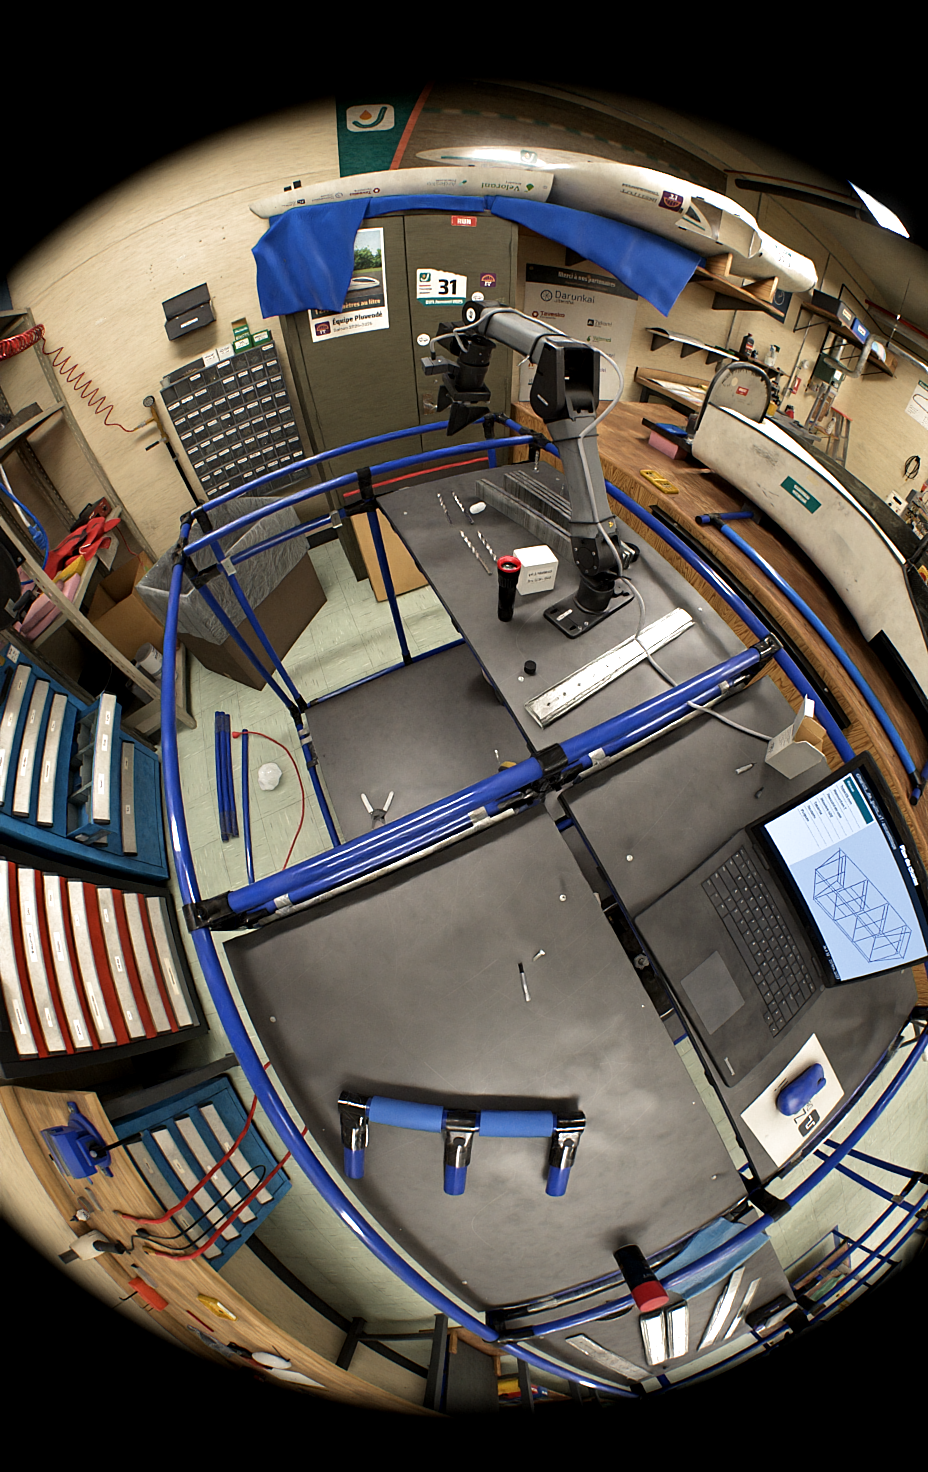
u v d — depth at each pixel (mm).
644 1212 243
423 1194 280
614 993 413
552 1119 317
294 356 794
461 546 740
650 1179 276
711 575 622
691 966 408
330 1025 393
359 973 425
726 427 837
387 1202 268
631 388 1807
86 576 848
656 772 538
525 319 342
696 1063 997
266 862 1333
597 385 378
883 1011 331
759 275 561
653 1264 171
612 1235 224
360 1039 387
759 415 910
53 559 791
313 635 1786
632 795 524
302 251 400
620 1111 338
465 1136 306
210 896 1261
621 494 728
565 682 588
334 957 432
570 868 484
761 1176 234
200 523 803
